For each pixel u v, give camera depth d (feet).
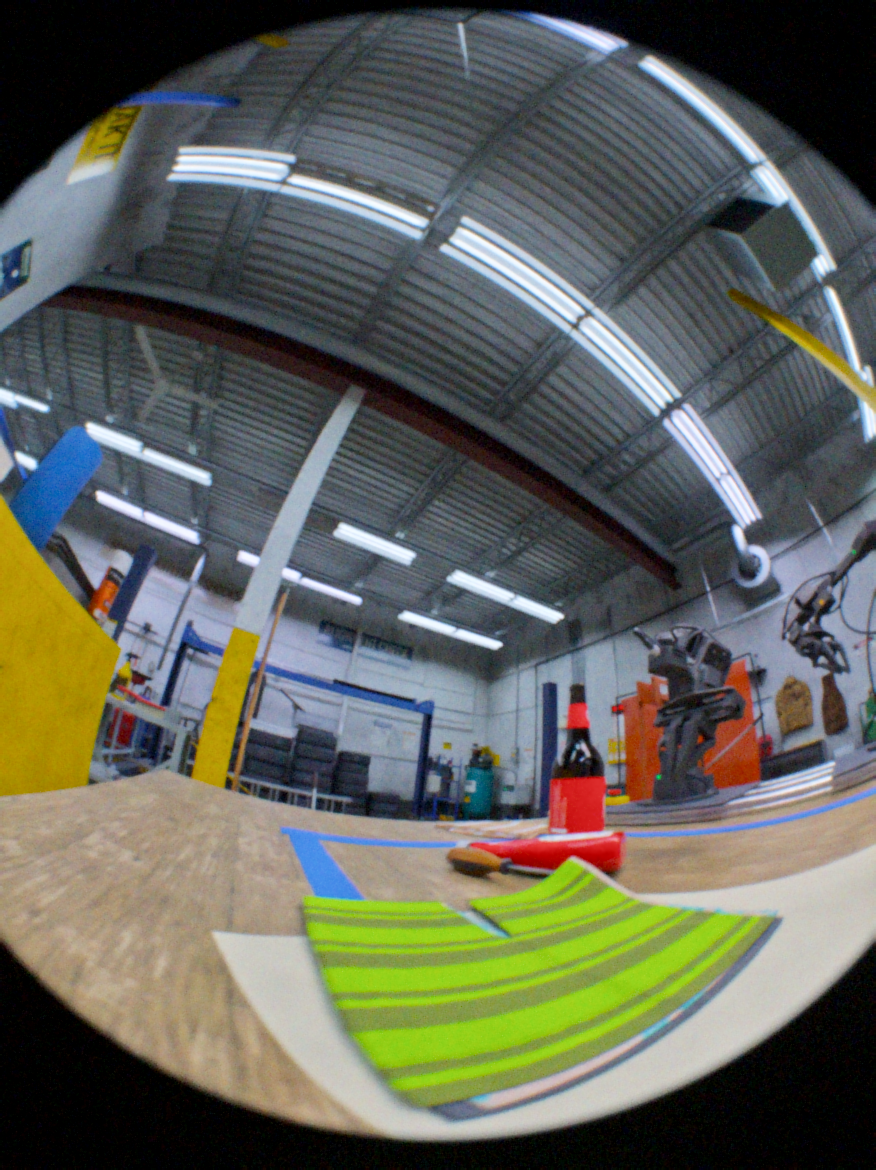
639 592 18.768
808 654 1.363
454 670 27.504
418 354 10.862
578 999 0.181
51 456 1.170
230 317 7.234
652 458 11.283
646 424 11.681
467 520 18.156
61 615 1.401
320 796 15.443
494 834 1.788
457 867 0.997
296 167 3.796
